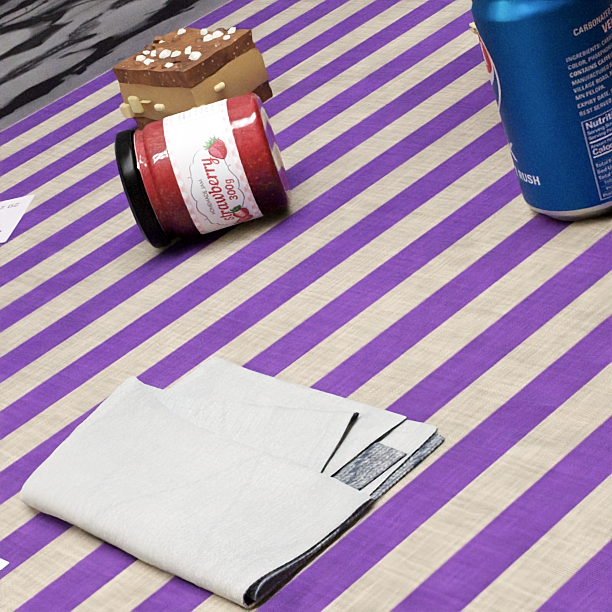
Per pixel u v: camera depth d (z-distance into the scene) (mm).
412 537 626
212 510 660
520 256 790
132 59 1062
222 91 1036
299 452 686
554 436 656
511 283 771
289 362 767
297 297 820
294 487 662
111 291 887
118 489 689
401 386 721
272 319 808
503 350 722
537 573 587
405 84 1021
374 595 603
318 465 674
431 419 691
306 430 698
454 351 733
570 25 746
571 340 713
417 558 614
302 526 642
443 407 697
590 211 791
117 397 739
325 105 1029
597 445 642
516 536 608
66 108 1162
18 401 810
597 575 577
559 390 683
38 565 683
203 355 796
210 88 1028
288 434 700
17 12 1151
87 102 1161
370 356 750
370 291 804
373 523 641
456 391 704
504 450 657
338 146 968
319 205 905
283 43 1150
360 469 668
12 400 813
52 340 857
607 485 619
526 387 692
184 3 1241
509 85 769
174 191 876
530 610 572
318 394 728
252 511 654
